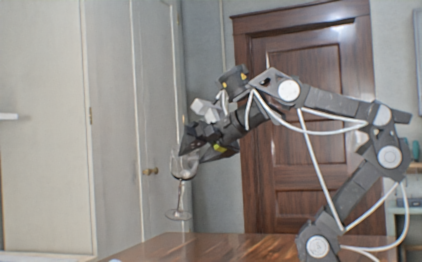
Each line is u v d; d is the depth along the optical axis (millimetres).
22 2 1862
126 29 2028
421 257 1940
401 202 1762
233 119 1013
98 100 1797
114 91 1915
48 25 1812
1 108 1908
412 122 1950
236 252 1574
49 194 1816
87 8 1767
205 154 1120
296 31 3414
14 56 1880
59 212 1798
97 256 1655
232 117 1016
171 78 2399
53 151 1807
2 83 1905
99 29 1844
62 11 1786
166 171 2290
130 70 2038
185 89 3662
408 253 1959
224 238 1816
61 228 1795
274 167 3502
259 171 3538
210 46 3593
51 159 1811
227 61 3541
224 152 1094
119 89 1950
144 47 2146
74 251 1772
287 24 3341
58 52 1795
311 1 3296
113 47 1927
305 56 3421
